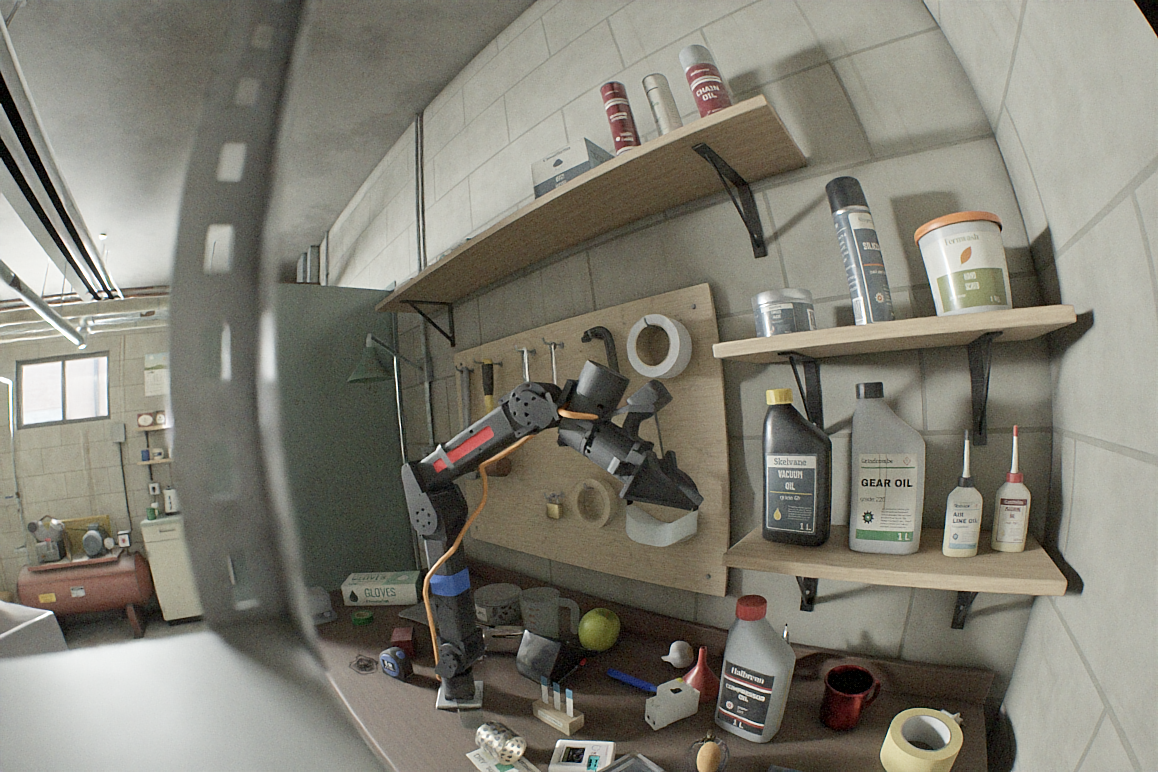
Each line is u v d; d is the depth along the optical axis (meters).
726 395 0.742
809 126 0.501
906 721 0.339
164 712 0.066
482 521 1.371
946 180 0.344
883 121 0.394
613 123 0.665
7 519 1.880
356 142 1.661
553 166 0.772
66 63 0.553
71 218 1.044
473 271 1.128
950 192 0.345
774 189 0.591
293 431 1.489
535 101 1.012
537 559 1.211
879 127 0.403
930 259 0.336
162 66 0.792
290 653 0.106
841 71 0.415
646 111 0.757
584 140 0.709
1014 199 0.264
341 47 1.024
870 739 0.379
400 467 1.813
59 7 0.370
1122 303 0.108
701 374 0.759
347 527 1.627
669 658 0.755
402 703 0.713
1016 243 0.280
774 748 0.447
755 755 0.446
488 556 1.403
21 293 0.876
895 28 0.305
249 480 0.129
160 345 2.892
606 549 0.982
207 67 0.894
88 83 0.681
